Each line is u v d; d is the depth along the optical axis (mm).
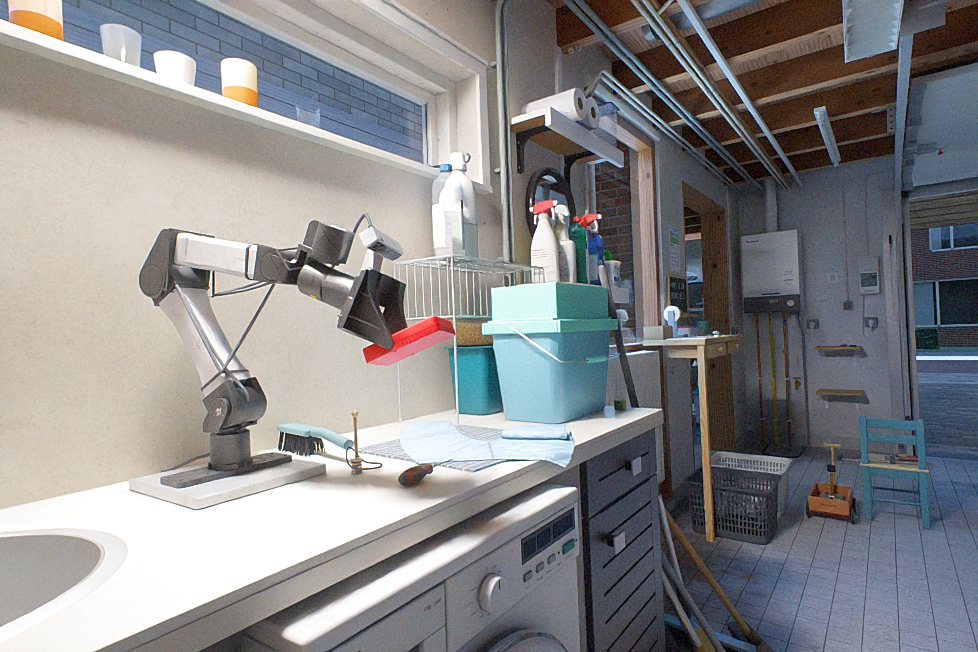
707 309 4923
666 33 2270
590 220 2216
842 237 4814
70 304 933
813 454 4660
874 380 4695
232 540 672
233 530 707
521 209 2104
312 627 569
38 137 909
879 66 2725
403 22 1596
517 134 2095
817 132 3919
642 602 1444
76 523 767
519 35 2140
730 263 4885
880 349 4668
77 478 933
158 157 1053
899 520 3113
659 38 2364
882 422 3093
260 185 1220
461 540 785
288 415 1254
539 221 1962
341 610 601
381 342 796
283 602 580
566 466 1028
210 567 596
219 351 949
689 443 3744
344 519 730
